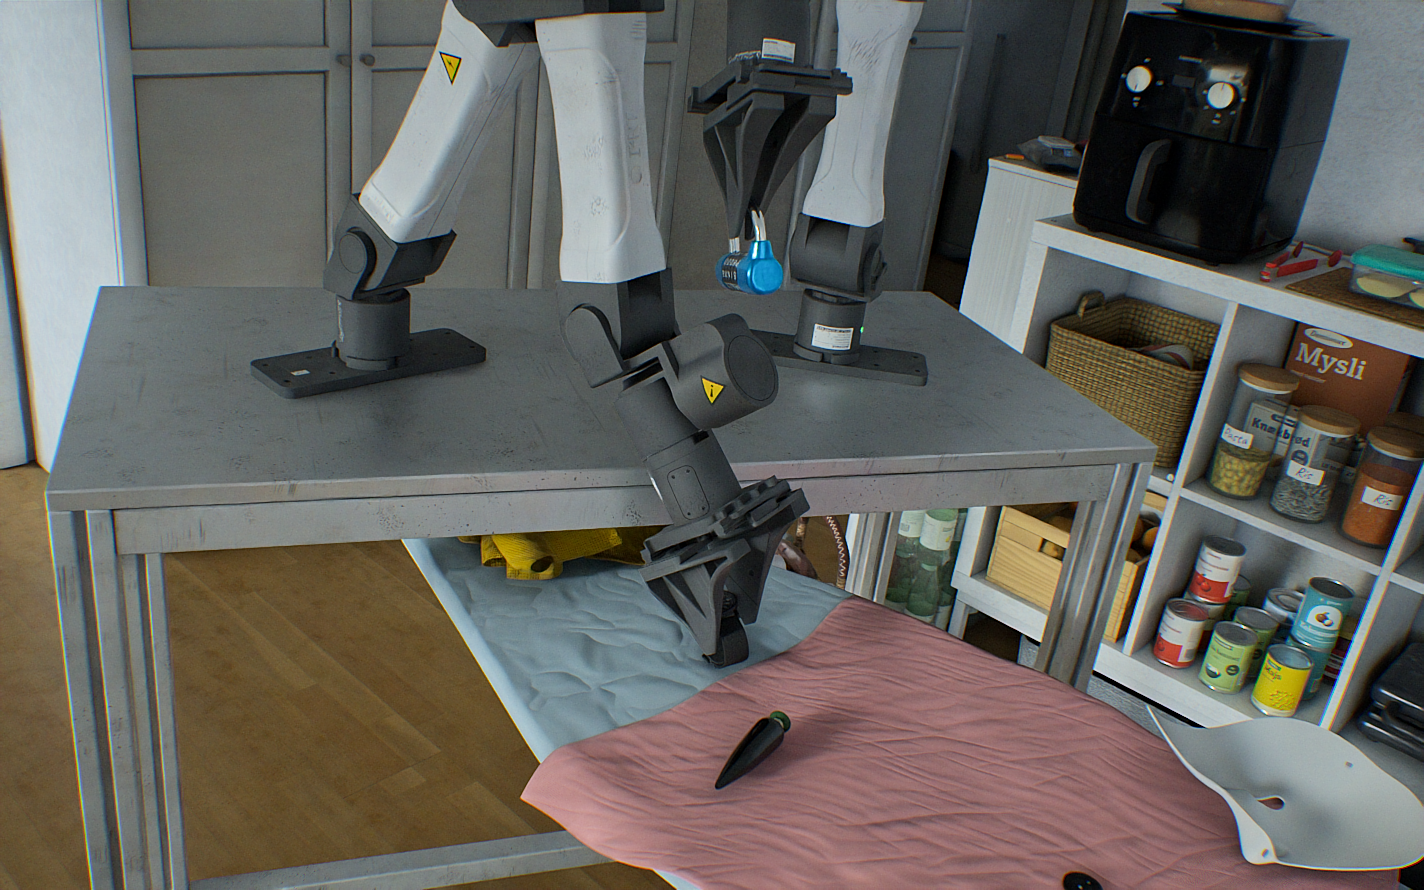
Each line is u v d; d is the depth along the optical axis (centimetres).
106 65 224.3
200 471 90.0
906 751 92.1
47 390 285.0
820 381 120.0
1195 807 89.8
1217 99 199.6
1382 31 217.4
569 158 88.6
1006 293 291.2
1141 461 114.4
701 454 91.2
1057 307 240.1
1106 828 86.5
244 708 227.0
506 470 95.5
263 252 261.2
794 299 142.7
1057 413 119.1
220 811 202.8
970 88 544.9
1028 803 88.2
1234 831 87.9
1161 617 241.7
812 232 116.7
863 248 114.9
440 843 201.7
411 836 202.4
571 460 98.3
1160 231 212.2
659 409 90.7
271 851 196.2
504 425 102.9
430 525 95.2
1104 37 506.5
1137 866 83.5
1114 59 213.0
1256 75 196.7
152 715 140.7
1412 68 215.6
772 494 91.5
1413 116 217.2
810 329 121.6
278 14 244.7
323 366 107.4
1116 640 239.8
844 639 104.8
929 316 142.5
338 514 92.5
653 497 100.3
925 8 392.8
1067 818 87.2
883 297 147.2
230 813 202.7
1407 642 238.2
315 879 158.1
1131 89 208.6
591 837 81.7
